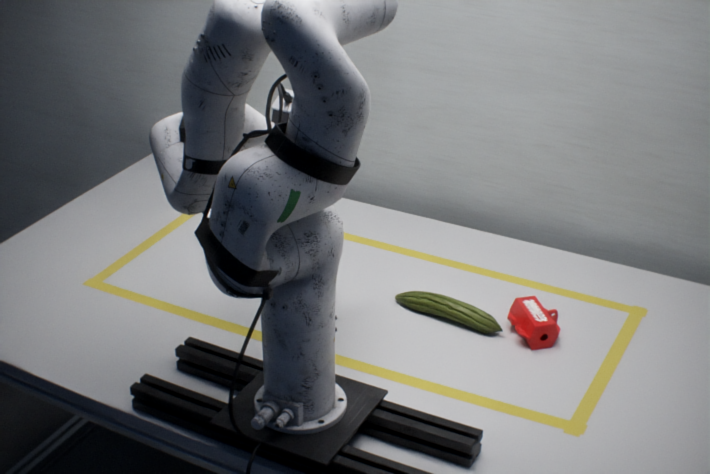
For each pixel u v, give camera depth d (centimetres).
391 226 192.2
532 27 174.5
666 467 130.5
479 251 183.9
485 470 130.7
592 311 165.9
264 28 102.3
